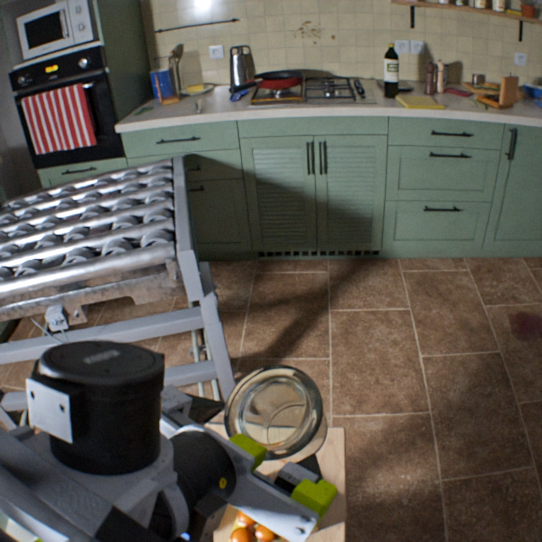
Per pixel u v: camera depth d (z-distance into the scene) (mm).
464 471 1296
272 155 1980
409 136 1839
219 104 1947
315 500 215
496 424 1427
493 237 2120
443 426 1469
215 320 1397
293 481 241
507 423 1419
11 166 2703
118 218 1391
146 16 2059
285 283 2255
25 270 1198
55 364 152
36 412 140
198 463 216
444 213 2076
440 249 2206
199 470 212
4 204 1731
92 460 148
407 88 1954
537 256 2229
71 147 1908
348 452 1441
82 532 107
